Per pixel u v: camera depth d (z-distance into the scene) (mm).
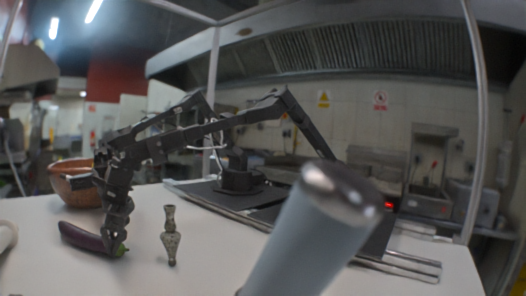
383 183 1585
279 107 460
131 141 644
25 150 1404
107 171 481
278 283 183
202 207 804
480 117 411
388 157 1645
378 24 1392
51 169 517
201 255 471
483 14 515
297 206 169
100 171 490
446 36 1038
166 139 380
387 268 400
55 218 511
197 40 2126
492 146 1100
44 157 2691
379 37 1452
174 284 355
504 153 830
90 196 585
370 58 1676
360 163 1967
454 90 1311
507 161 807
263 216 624
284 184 1824
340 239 149
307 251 162
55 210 566
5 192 892
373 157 1891
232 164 912
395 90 1710
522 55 496
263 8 935
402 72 1522
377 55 1583
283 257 178
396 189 1363
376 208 144
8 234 274
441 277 335
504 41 646
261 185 1008
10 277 218
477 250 1070
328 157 576
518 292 559
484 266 1003
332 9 1183
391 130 1784
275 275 185
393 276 379
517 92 694
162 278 366
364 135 1969
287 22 1423
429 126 1156
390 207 1256
